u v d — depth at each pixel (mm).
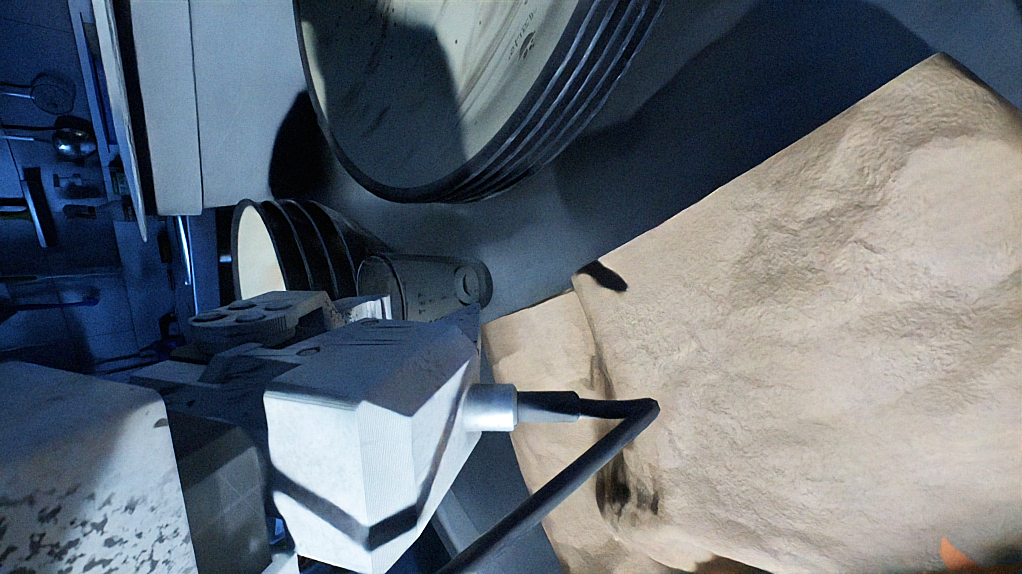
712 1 124
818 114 110
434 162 159
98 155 1338
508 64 134
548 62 107
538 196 186
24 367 52
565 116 128
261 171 347
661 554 139
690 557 140
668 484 117
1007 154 69
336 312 126
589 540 187
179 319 1752
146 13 243
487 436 242
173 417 65
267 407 66
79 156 1276
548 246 186
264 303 104
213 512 57
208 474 56
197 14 260
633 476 135
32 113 1190
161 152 288
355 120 207
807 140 85
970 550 82
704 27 126
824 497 94
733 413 105
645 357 117
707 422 109
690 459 112
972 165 71
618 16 104
